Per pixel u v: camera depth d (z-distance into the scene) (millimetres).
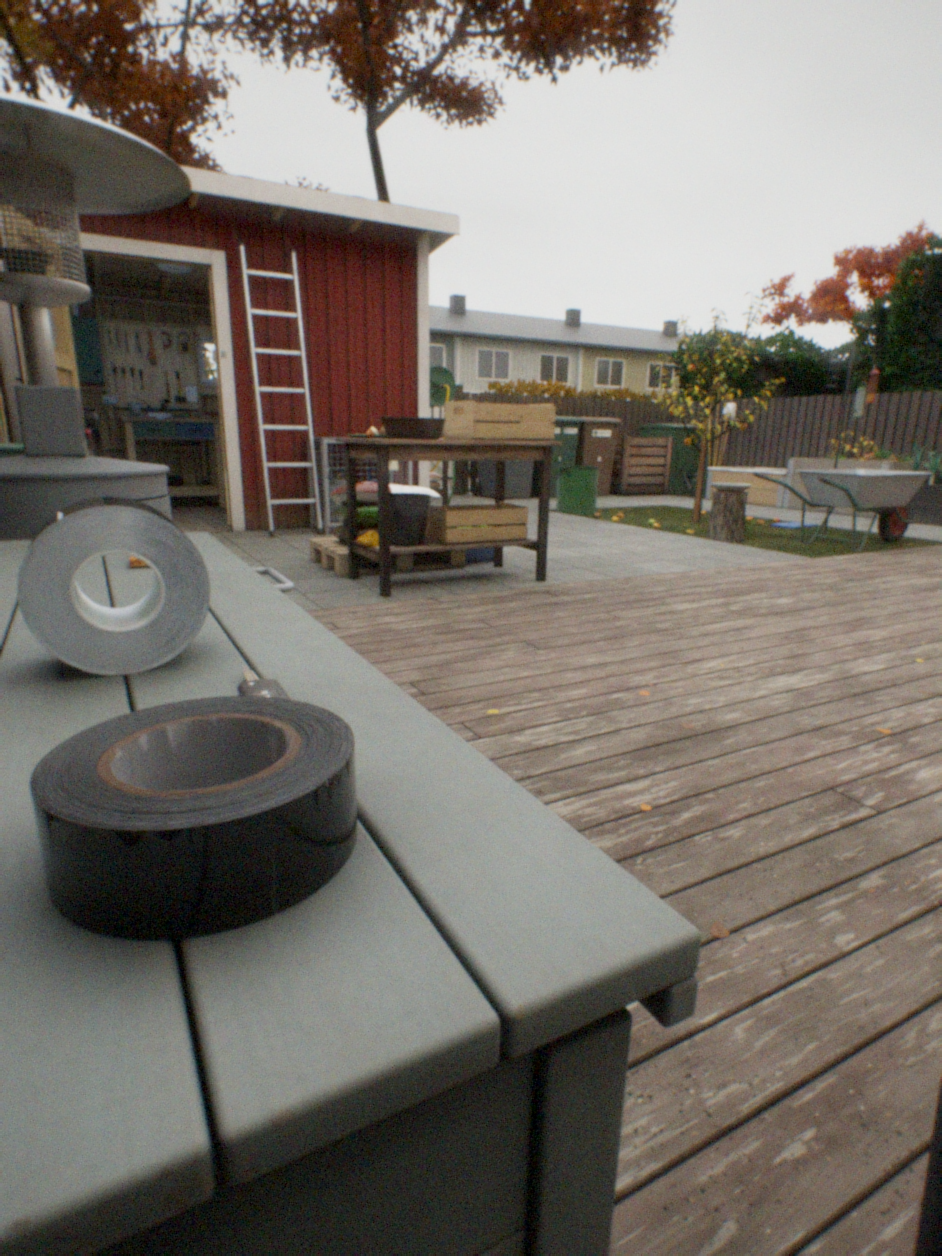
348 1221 254
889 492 5265
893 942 1146
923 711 2132
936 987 1053
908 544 5681
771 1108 860
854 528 5222
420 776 402
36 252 1311
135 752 333
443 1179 273
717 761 1779
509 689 2256
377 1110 219
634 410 10455
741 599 3577
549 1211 302
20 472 1289
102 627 544
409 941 271
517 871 316
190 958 261
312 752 320
